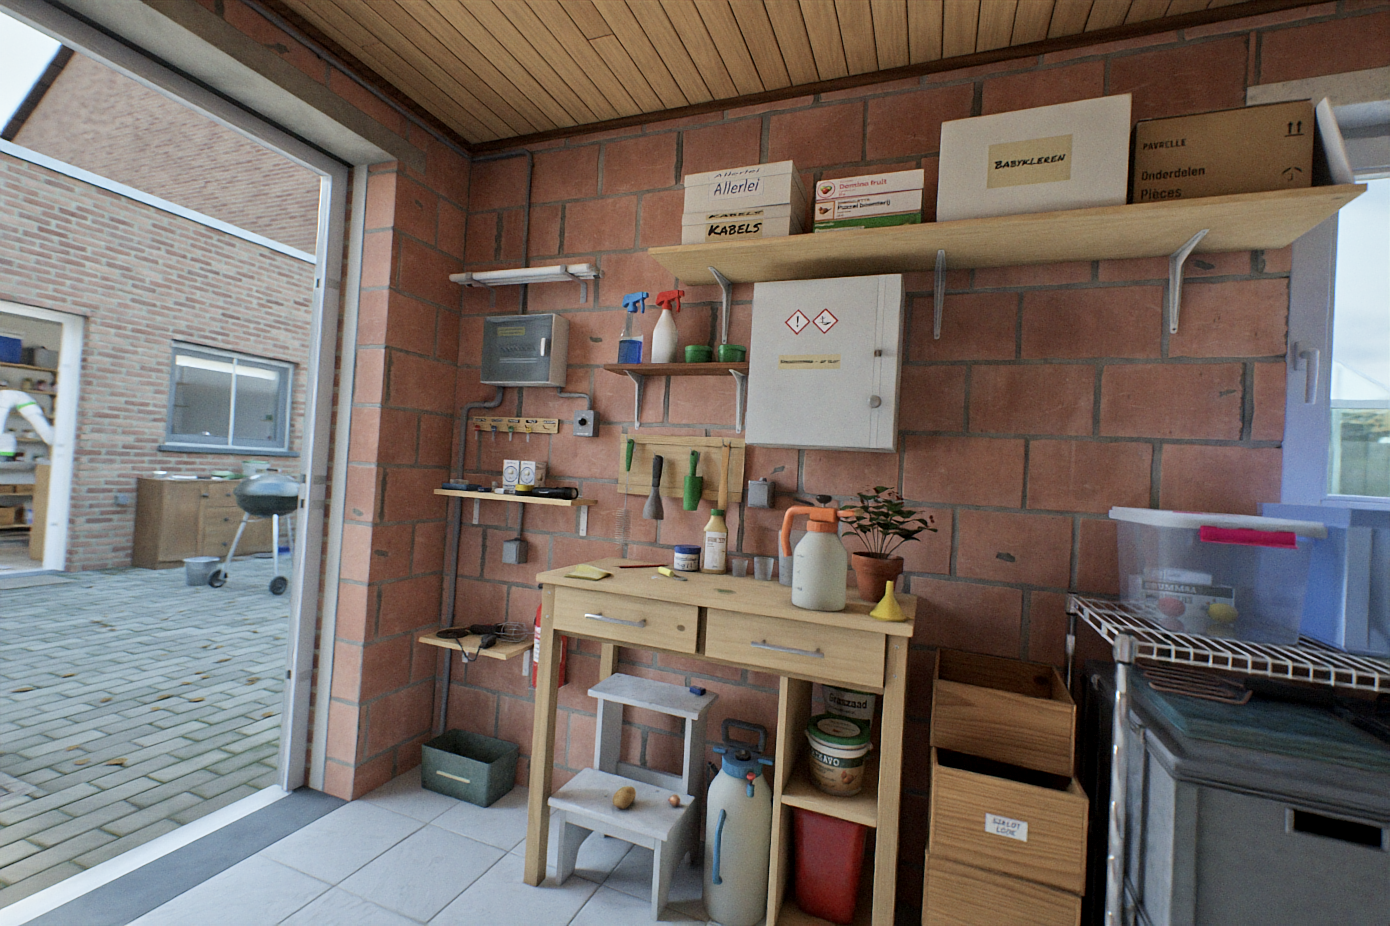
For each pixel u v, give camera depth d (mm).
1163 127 1309
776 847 1412
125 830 1785
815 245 1564
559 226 2177
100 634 3521
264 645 3482
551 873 1697
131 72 1549
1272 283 1431
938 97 1720
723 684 1883
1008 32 1597
